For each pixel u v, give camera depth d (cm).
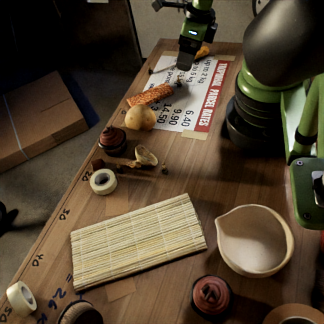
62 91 223.3
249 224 54.1
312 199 22.1
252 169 63.5
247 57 18.9
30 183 189.8
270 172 62.4
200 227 57.0
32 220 173.1
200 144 69.7
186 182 64.0
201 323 47.8
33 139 197.9
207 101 77.8
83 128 208.0
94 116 218.3
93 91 236.0
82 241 58.2
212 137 70.4
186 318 48.6
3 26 271.7
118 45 219.9
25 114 214.6
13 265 158.2
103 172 66.5
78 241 58.5
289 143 47.8
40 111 214.0
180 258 54.5
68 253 58.4
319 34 14.0
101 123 212.8
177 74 86.3
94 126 212.0
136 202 63.0
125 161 70.0
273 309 43.2
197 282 47.8
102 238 58.1
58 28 249.5
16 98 227.7
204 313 45.3
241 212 52.9
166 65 89.6
